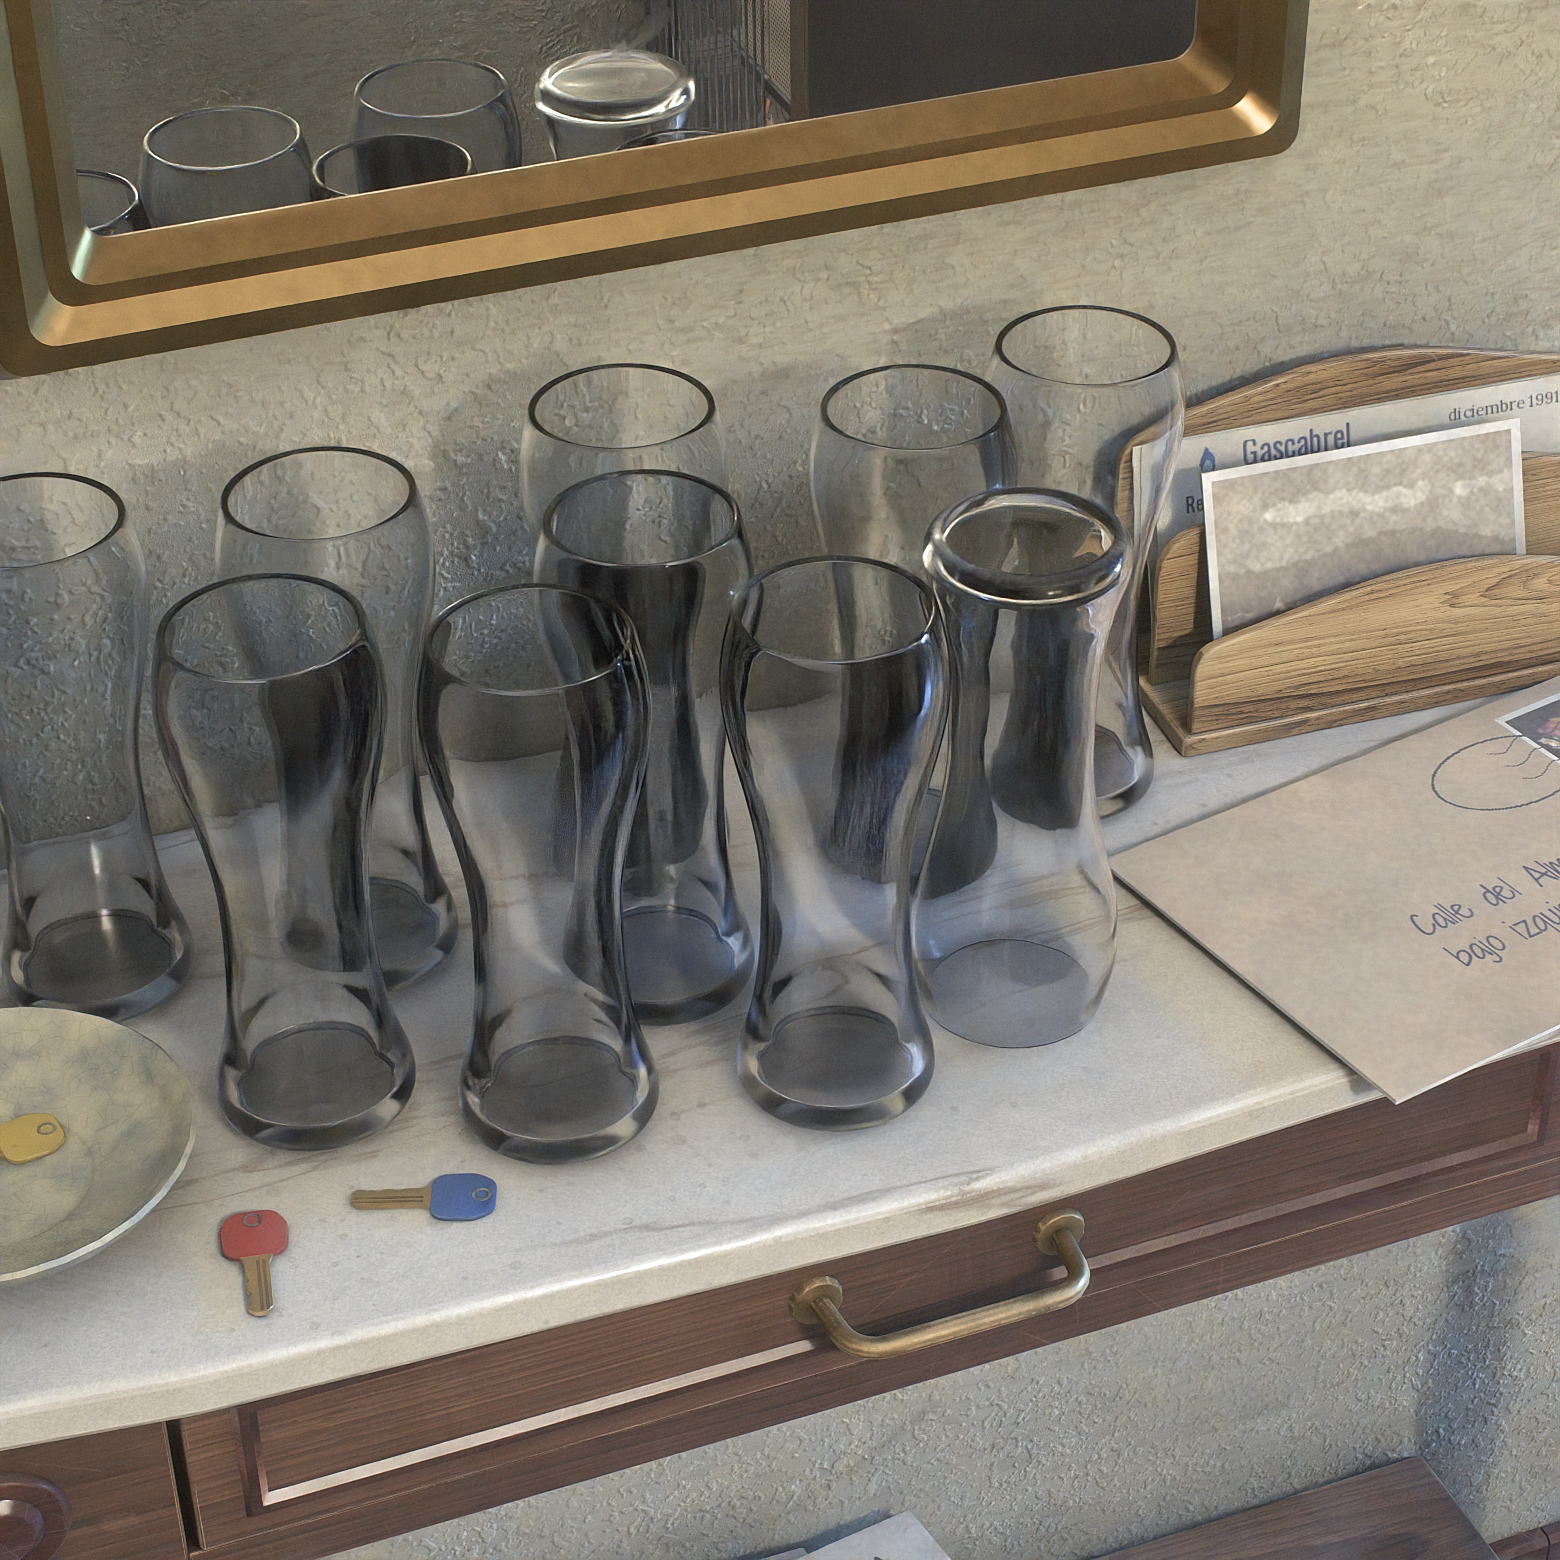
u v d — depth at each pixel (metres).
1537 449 1.403
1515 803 1.302
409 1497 1.175
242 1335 1.068
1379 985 1.205
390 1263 1.096
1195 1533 1.789
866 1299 1.203
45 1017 1.169
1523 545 1.373
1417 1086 1.156
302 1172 1.135
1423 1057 1.169
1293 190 1.348
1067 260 1.325
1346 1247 1.297
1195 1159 1.229
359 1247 1.103
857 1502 1.699
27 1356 1.061
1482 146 1.372
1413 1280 1.772
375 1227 1.111
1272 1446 1.806
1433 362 1.374
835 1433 1.663
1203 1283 1.276
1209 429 1.356
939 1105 1.161
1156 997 1.211
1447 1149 1.281
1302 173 1.345
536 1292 1.086
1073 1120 1.153
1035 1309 1.185
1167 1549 1.780
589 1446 1.196
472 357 1.247
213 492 1.237
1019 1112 1.157
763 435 1.316
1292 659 1.334
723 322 1.281
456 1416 1.156
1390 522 1.351
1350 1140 1.256
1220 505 1.326
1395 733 1.357
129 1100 1.146
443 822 1.311
